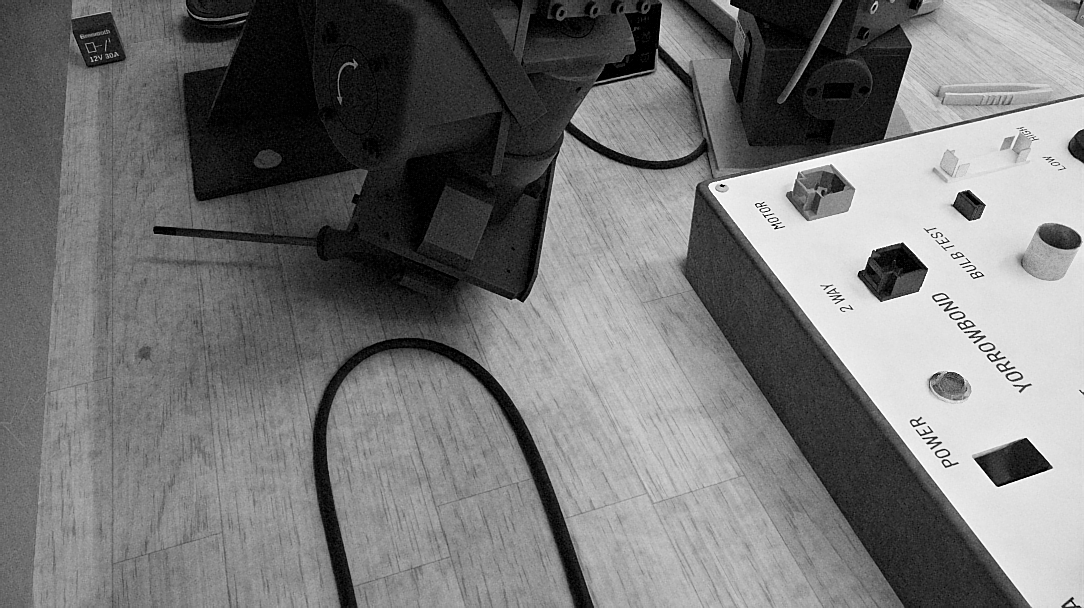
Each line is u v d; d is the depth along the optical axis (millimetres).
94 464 409
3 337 343
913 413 345
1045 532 308
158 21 706
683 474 400
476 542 378
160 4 726
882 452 343
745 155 550
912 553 340
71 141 591
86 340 464
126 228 527
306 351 456
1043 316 381
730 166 542
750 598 358
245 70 572
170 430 422
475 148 366
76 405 434
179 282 494
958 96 601
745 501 390
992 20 687
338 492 396
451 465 406
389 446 414
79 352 458
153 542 380
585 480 399
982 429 339
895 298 389
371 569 370
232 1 684
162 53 671
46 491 399
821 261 407
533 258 427
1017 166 455
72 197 549
